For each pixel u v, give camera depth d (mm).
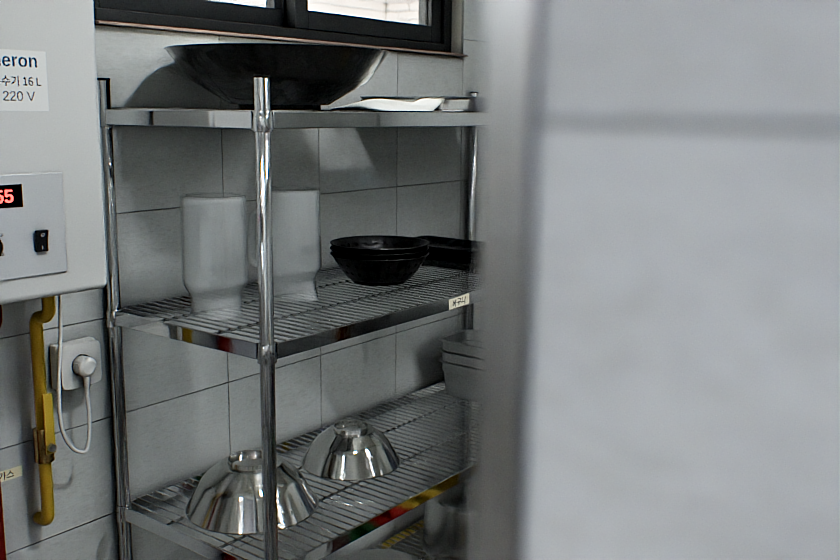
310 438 2288
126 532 1857
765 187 230
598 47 251
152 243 1861
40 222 1450
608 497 268
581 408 270
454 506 2429
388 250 1980
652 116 245
